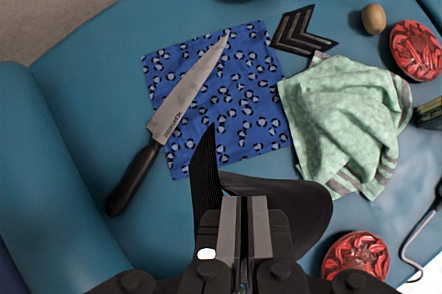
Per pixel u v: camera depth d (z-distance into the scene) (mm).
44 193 349
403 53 423
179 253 460
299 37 469
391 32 435
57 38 735
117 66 489
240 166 462
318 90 426
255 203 109
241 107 467
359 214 443
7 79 375
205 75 468
